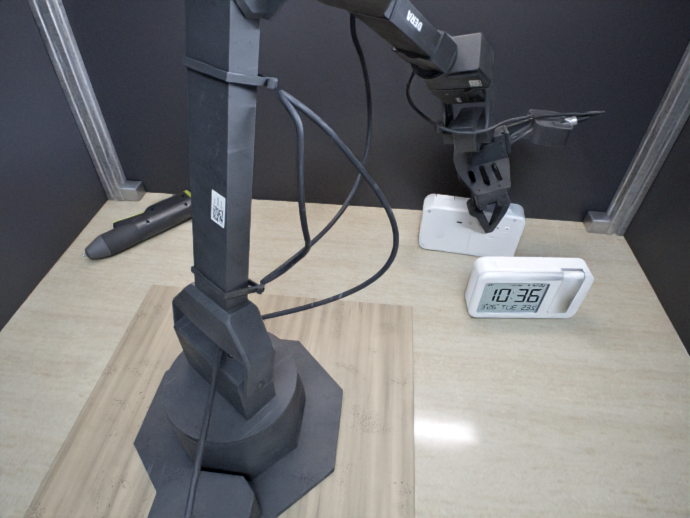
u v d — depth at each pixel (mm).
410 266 650
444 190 718
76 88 625
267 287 616
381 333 545
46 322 565
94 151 700
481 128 504
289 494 397
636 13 514
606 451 446
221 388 376
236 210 282
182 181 759
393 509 396
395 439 446
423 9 539
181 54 608
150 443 430
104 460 425
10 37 527
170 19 576
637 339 553
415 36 345
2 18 512
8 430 455
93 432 446
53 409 475
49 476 411
